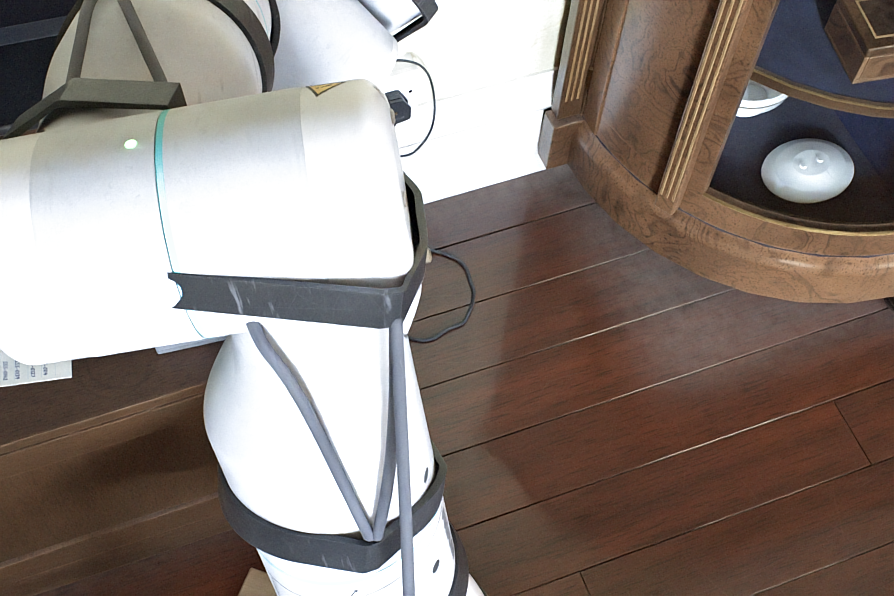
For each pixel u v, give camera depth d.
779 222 1.852
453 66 1.901
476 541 1.831
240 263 0.498
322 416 0.556
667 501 1.875
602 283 2.072
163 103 0.532
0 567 1.643
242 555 1.807
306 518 0.588
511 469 1.892
